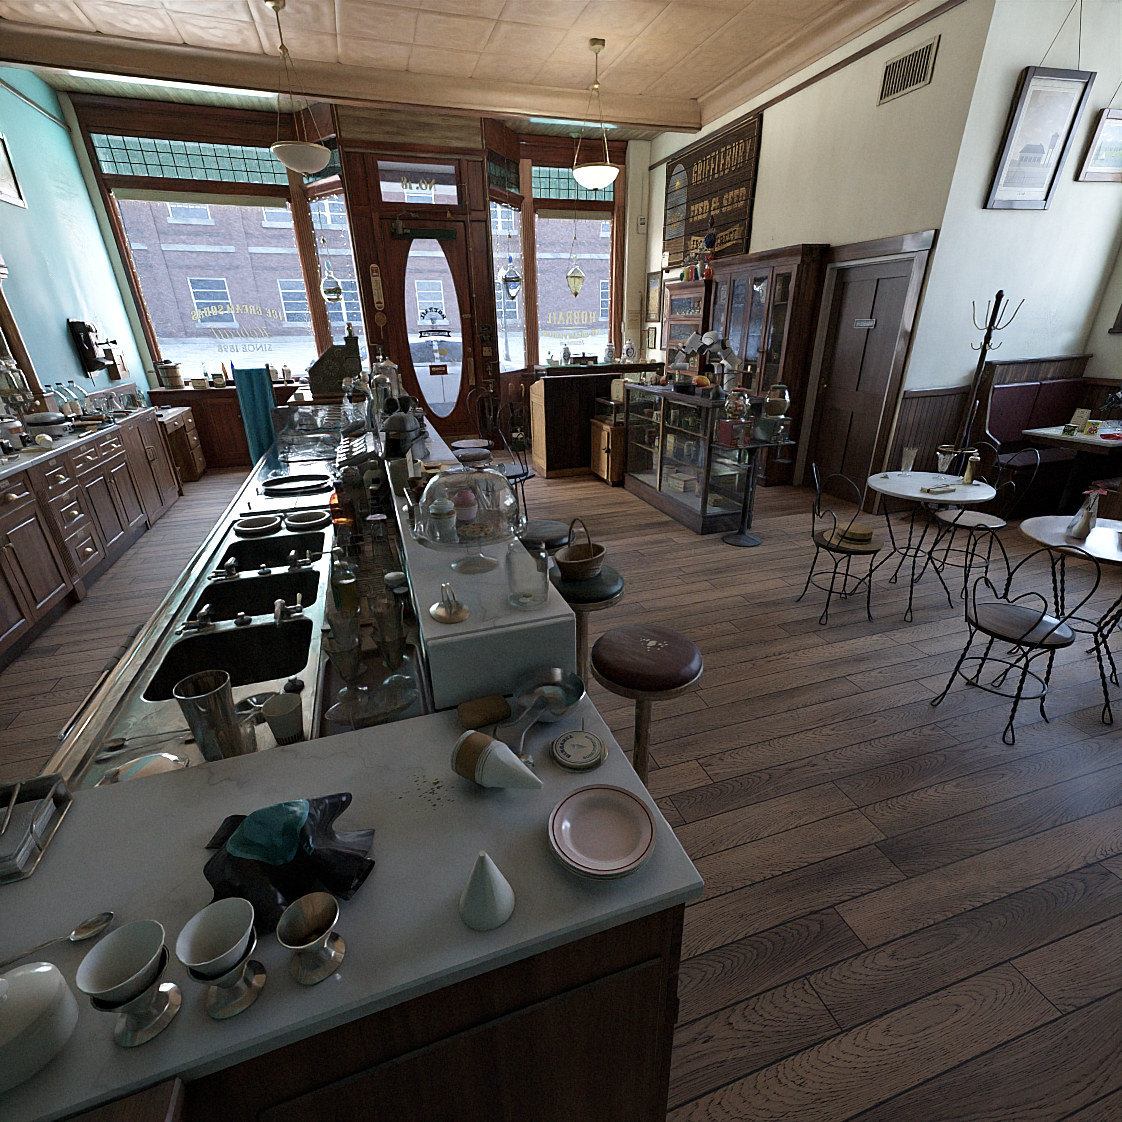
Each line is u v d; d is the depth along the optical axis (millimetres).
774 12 4623
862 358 5073
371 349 7007
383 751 1064
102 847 888
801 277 5222
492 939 739
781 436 4215
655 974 847
